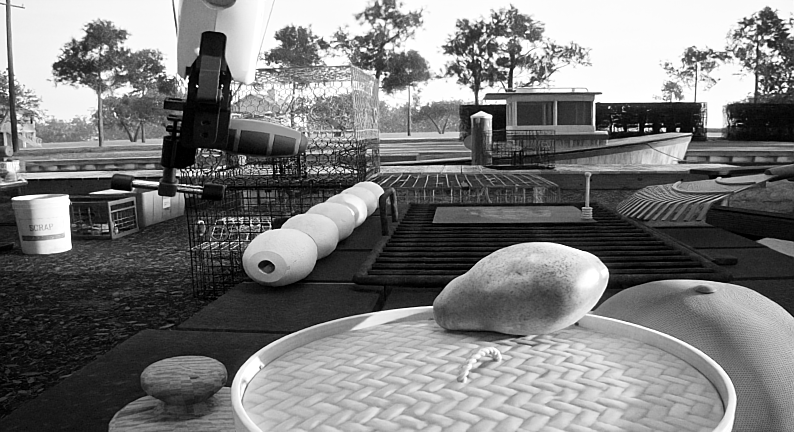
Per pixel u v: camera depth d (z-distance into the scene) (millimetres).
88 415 404
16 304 2180
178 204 4650
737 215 2140
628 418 225
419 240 1028
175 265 2891
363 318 359
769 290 708
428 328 347
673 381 261
